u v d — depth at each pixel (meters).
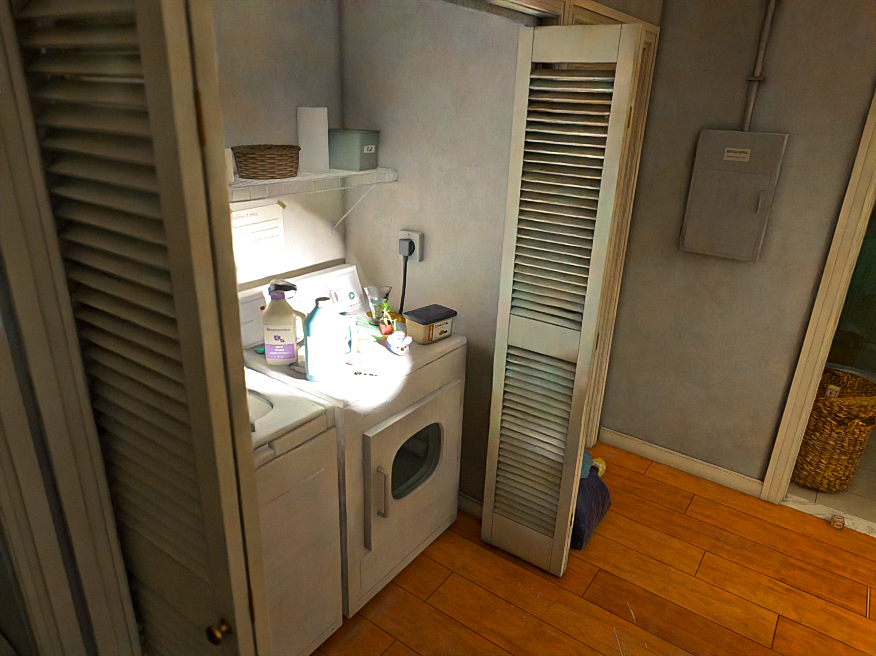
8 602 0.961
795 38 2.349
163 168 0.675
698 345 2.906
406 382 2.052
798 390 2.690
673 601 2.295
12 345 0.828
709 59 2.540
